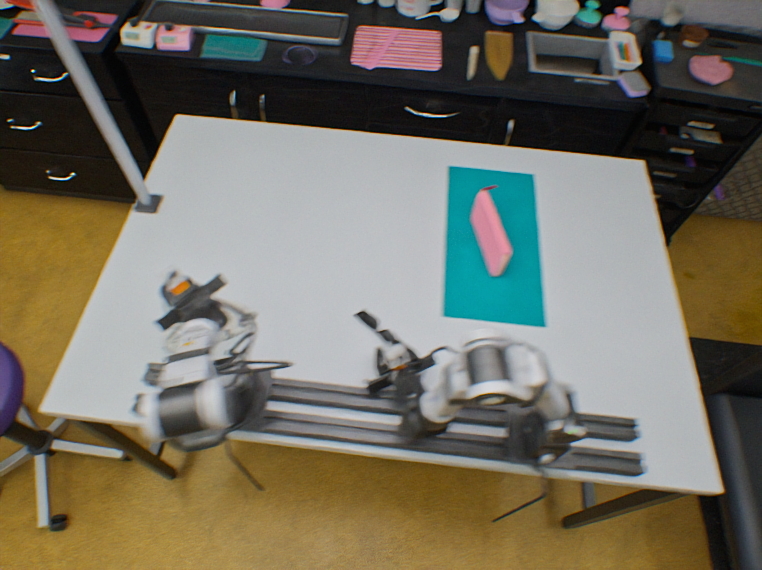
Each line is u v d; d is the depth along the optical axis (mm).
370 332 1145
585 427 1002
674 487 984
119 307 1163
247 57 1469
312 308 1174
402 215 1326
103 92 1699
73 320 2008
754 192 2222
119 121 1804
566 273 1243
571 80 1457
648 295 1216
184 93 1607
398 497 1694
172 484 1696
